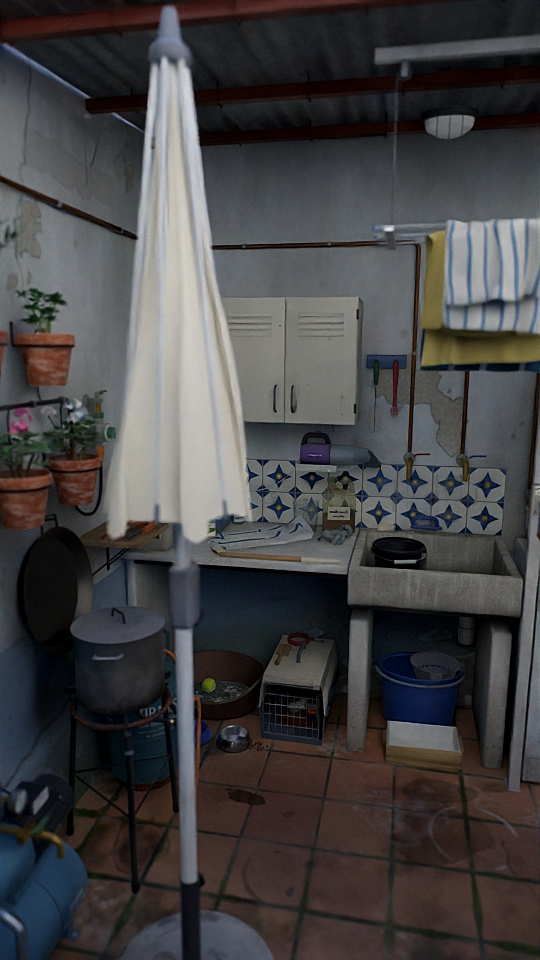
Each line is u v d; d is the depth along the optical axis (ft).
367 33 5.814
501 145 8.726
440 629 10.155
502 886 6.793
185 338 4.211
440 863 7.096
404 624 10.255
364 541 9.402
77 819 7.732
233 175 9.478
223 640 10.929
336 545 9.152
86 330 7.724
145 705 6.682
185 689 4.990
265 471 10.193
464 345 6.143
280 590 10.557
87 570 7.531
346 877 6.898
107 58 6.330
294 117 8.316
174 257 4.235
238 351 9.069
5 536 6.322
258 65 6.555
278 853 7.224
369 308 9.457
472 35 5.809
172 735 8.186
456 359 6.133
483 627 9.241
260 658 10.855
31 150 6.455
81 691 6.654
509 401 9.321
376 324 9.480
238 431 4.533
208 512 4.298
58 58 6.354
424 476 9.724
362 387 9.691
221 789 8.278
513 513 9.607
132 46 6.129
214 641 10.965
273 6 4.954
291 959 5.965
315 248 9.446
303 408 9.041
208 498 4.287
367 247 9.304
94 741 8.401
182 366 4.199
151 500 4.322
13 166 6.188
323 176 9.239
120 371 8.685
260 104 7.926
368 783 8.411
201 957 5.694
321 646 10.097
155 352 4.279
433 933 6.232
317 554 8.736
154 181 4.208
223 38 5.858
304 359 8.910
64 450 7.244
